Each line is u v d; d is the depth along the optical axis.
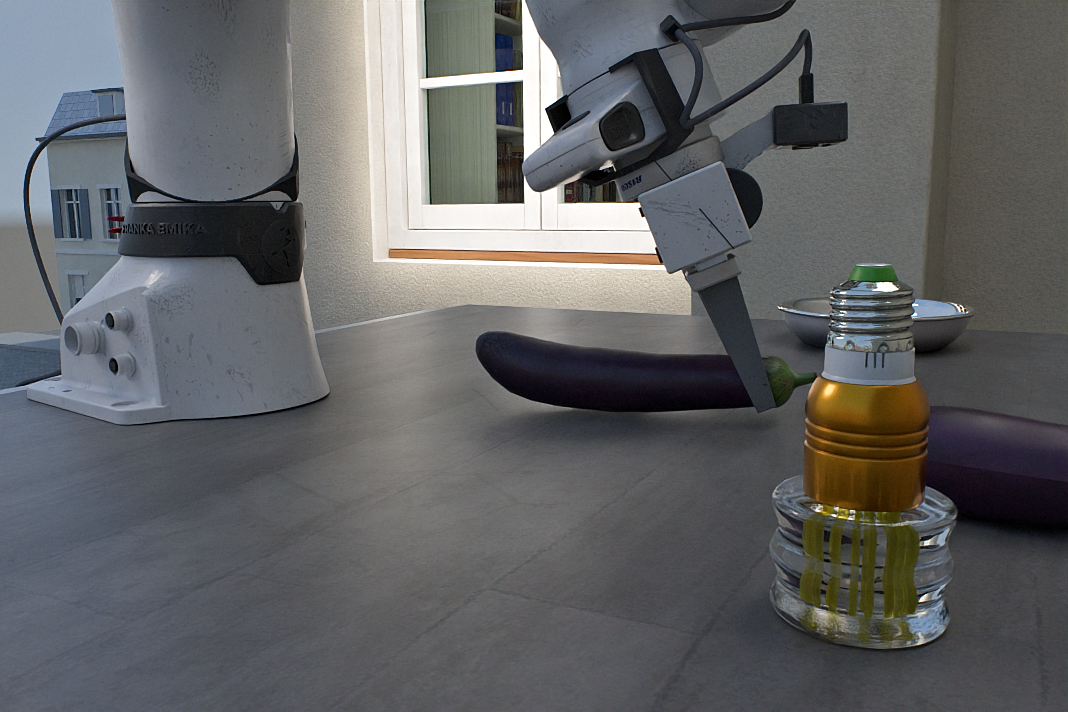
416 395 0.672
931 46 1.587
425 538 0.385
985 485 0.381
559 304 2.400
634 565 0.355
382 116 2.652
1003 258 1.893
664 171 0.536
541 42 2.411
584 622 0.307
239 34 0.579
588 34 0.526
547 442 0.537
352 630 0.303
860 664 0.278
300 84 2.704
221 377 0.606
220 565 0.359
